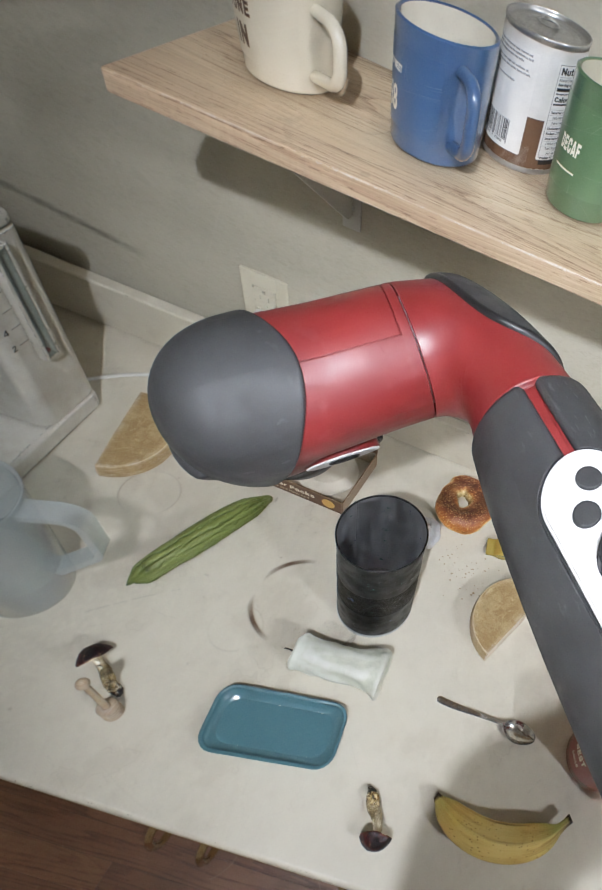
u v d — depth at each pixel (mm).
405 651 782
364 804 668
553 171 508
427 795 693
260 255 803
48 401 750
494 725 762
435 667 782
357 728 711
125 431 809
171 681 680
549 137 527
